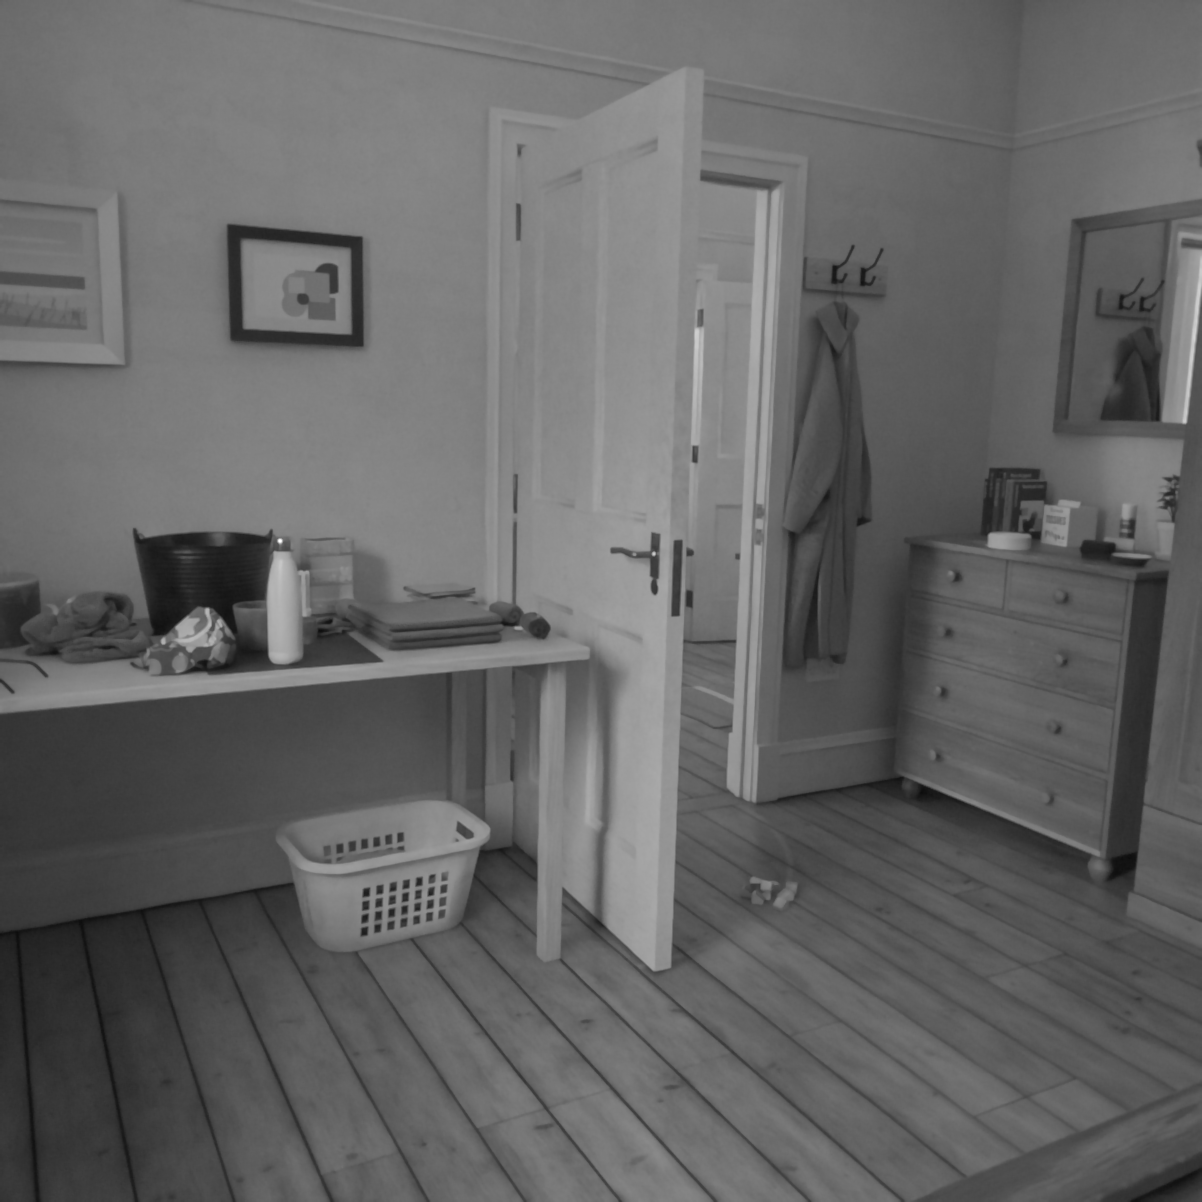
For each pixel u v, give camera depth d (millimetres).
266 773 3104
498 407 3226
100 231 2672
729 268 6364
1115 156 3657
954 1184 1060
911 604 3893
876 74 3687
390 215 3020
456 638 2599
